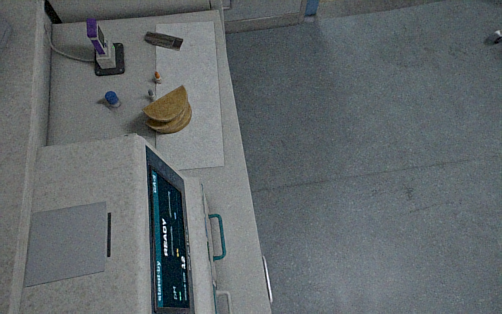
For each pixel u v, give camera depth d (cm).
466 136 222.2
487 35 253.5
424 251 194.2
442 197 206.4
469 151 218.2
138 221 60.7
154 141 118.0
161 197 69.9
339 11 262.3
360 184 208.7
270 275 187.8
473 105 231.1
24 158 49.7
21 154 50.0
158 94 125.0
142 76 128.3
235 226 106.8
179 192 81.0
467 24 257.4
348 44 250.4
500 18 259.4
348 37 252.9
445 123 225.7
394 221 200.3
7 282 43.5
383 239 196.2
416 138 221.3
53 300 55.8
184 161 114.8
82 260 57.9
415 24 257.6
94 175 63.8
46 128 118.6
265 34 253.4
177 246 72.7
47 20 133.7
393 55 246.7
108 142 66.4
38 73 56.6
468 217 202.0
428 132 223.1
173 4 139.0
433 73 240.8
